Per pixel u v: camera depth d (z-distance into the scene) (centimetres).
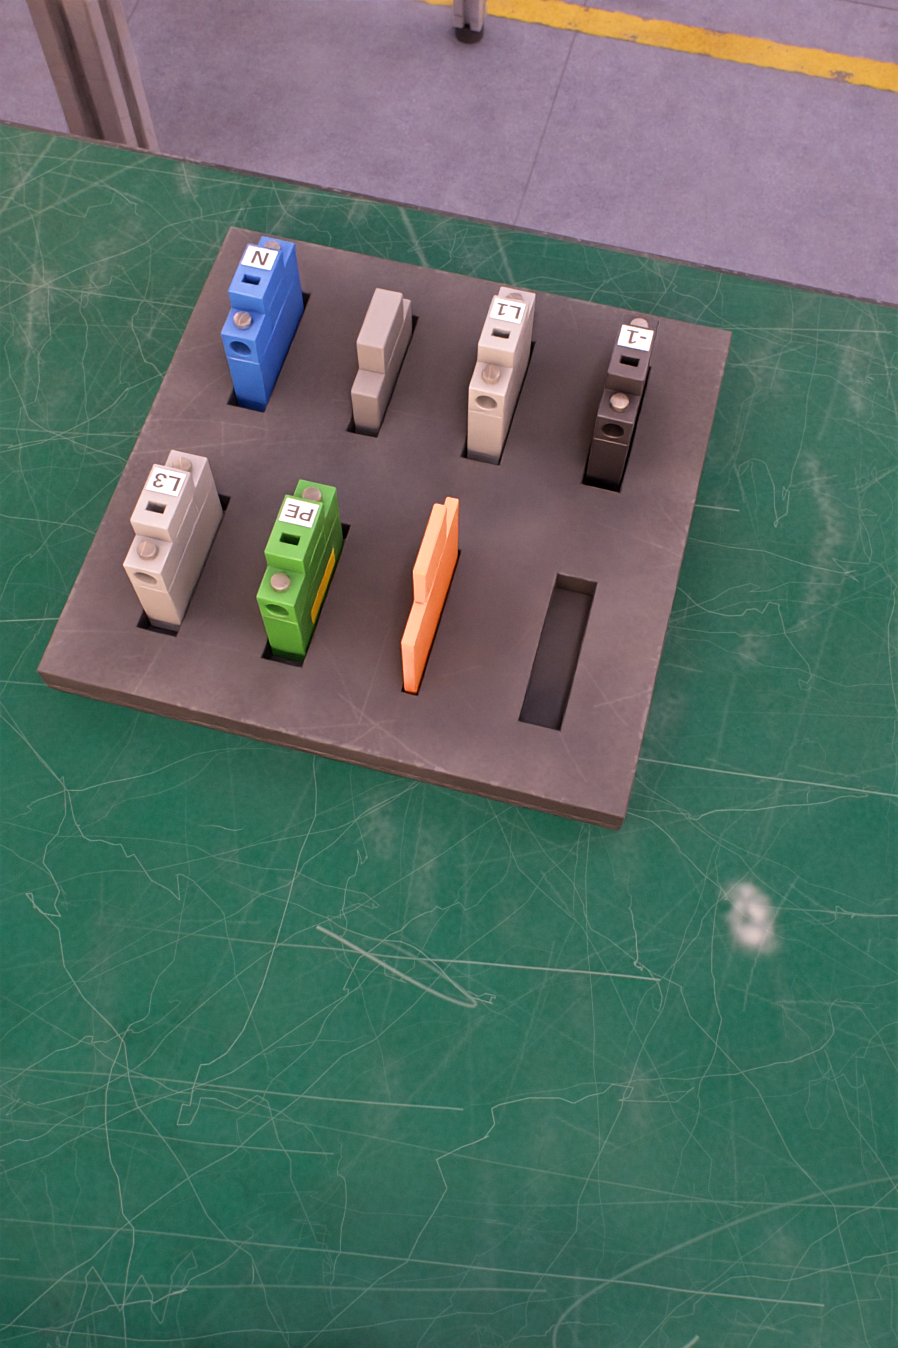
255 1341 33.8
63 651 40.3
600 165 154.5
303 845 39.3
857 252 149.2
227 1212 35.1
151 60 161.2
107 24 69.4
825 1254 34.7
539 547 41.9
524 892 38.7
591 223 150.8
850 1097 36.4
